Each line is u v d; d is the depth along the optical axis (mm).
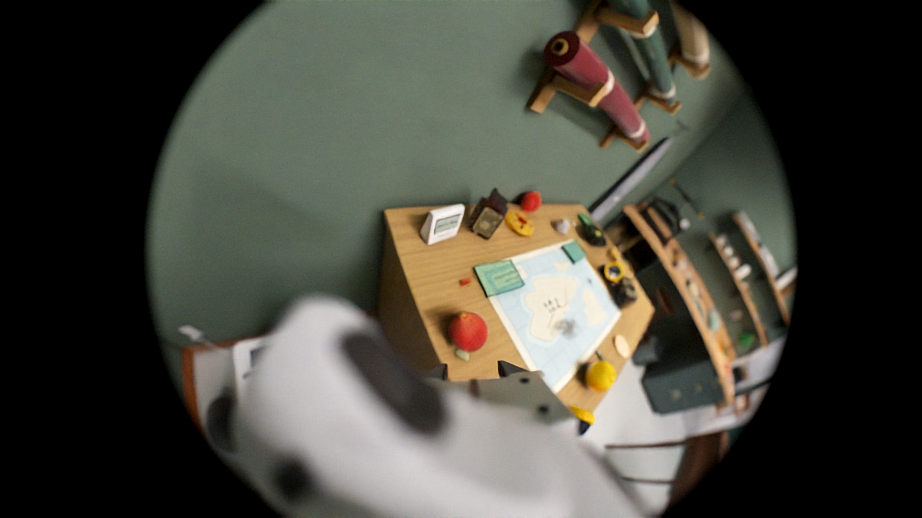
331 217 448
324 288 677
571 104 455
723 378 845
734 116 833
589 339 517
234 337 599
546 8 216
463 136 434
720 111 804
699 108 673
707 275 1409
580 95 316
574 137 582
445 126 393
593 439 1103
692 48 234
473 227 554
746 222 924
